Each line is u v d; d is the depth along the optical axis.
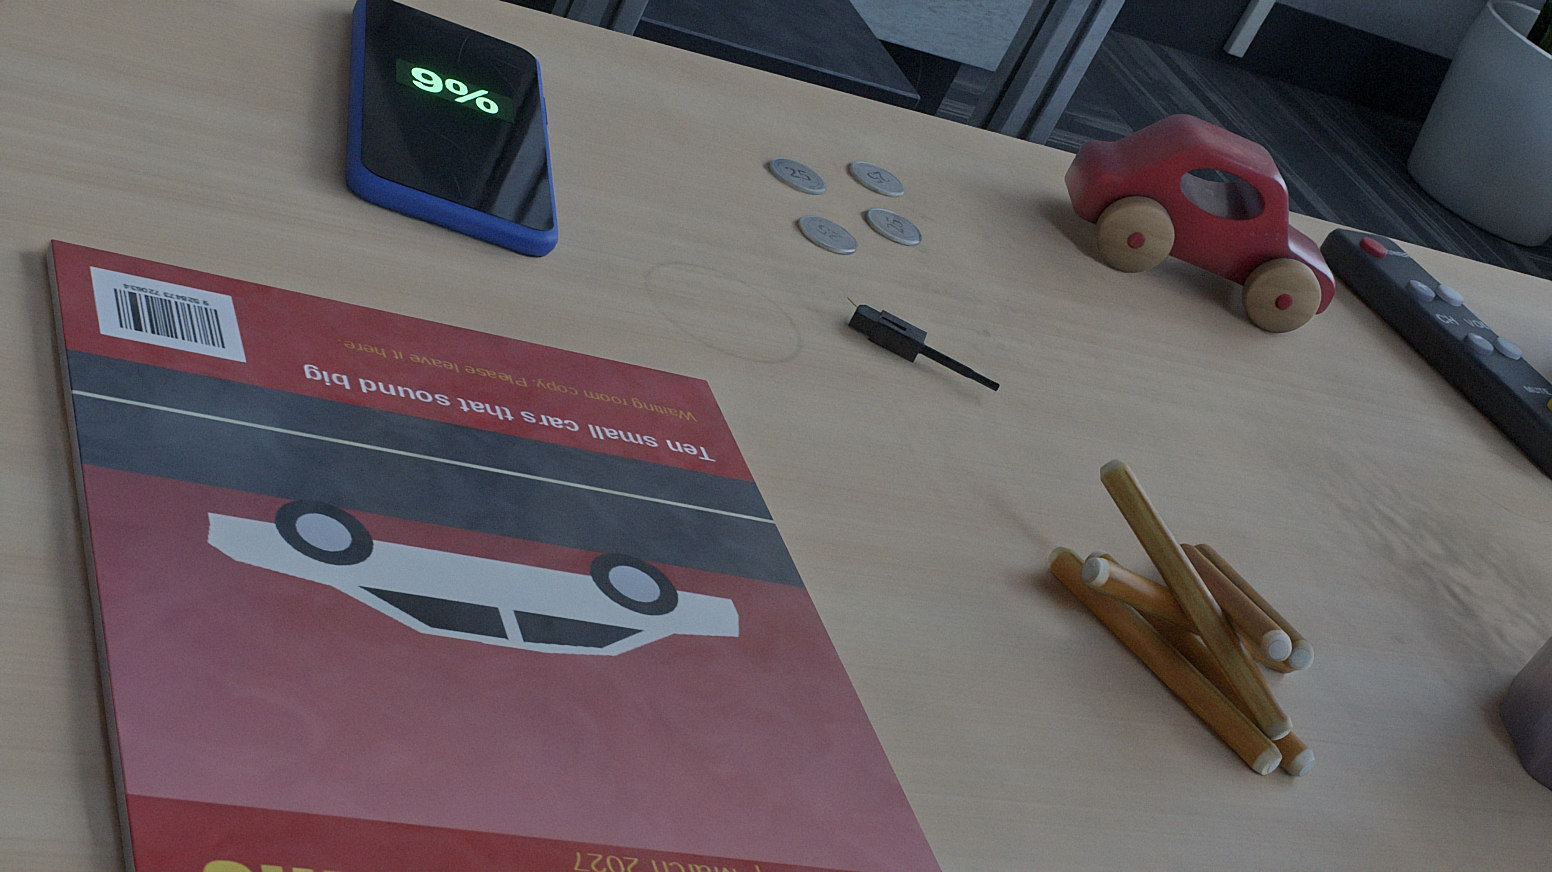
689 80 0.989
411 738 0.557
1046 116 1.654
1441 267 1.231
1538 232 3.022
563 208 0.837
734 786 0.596
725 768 0.601
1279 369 1.012
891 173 0.997
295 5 0.879
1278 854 0.693
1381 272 1.123
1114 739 0.706
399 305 0.732
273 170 0.767
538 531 0.652
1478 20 2.998
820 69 1.662
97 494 0.581
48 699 0.523
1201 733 0.731
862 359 0.843
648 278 0.821
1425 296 1.112
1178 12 3.046
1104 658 0.743
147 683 0.533
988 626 0.728
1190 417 0.928
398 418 0.668
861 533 0.741
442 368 0.701
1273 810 0.712
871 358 0.847
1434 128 3.031
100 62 0.776
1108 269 1.020
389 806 0.535
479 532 0.639
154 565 0.568
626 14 1.500
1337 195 2.865
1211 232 1.028
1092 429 0.879
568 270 0.800
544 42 0.954
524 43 0.944
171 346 0.648
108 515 0.576
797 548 0.716
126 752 0.512
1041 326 0.937
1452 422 1.050
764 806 0.595
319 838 0.516
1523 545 0.969
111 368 0.627
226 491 0.605
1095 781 0.682
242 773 0.523
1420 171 3.047
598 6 1.490
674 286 0.825
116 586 0.556
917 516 0.765
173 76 0.791
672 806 0.579
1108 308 0.984
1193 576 0.742
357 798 0.532
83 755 0.514
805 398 0.799
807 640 0.666
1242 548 0.851
